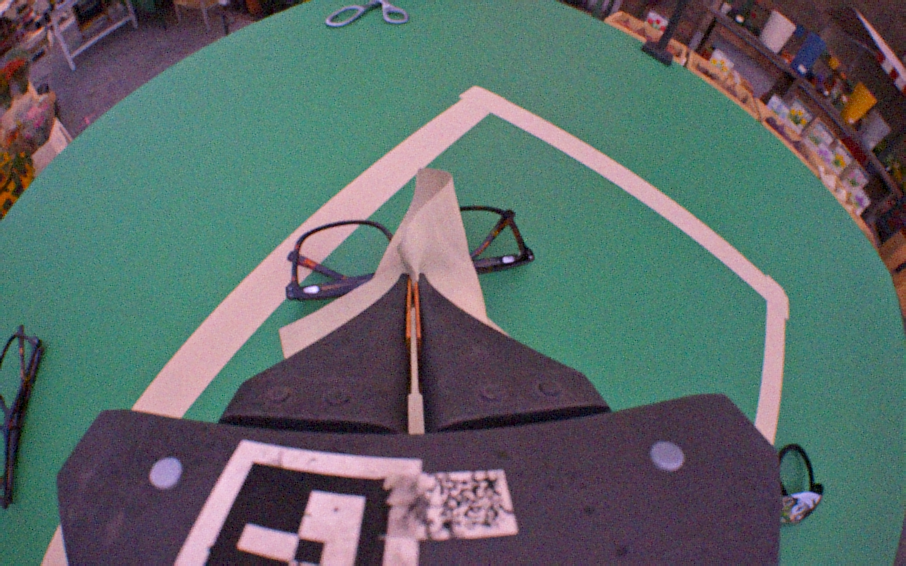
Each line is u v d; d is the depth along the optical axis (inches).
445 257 6.41
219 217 7.70
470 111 11.11
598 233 9.17
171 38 82.11
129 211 7.33
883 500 4.77
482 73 12.69
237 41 12.69
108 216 7.12
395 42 13.34
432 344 3.37
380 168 9.18
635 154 11.54
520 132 10.92
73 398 4.58
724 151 13.66
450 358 3.04
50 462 3.51
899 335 10.60
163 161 8.40
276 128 9.58
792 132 29.00
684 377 7.31
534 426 1.99
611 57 16.51
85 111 59.29
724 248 9.90
